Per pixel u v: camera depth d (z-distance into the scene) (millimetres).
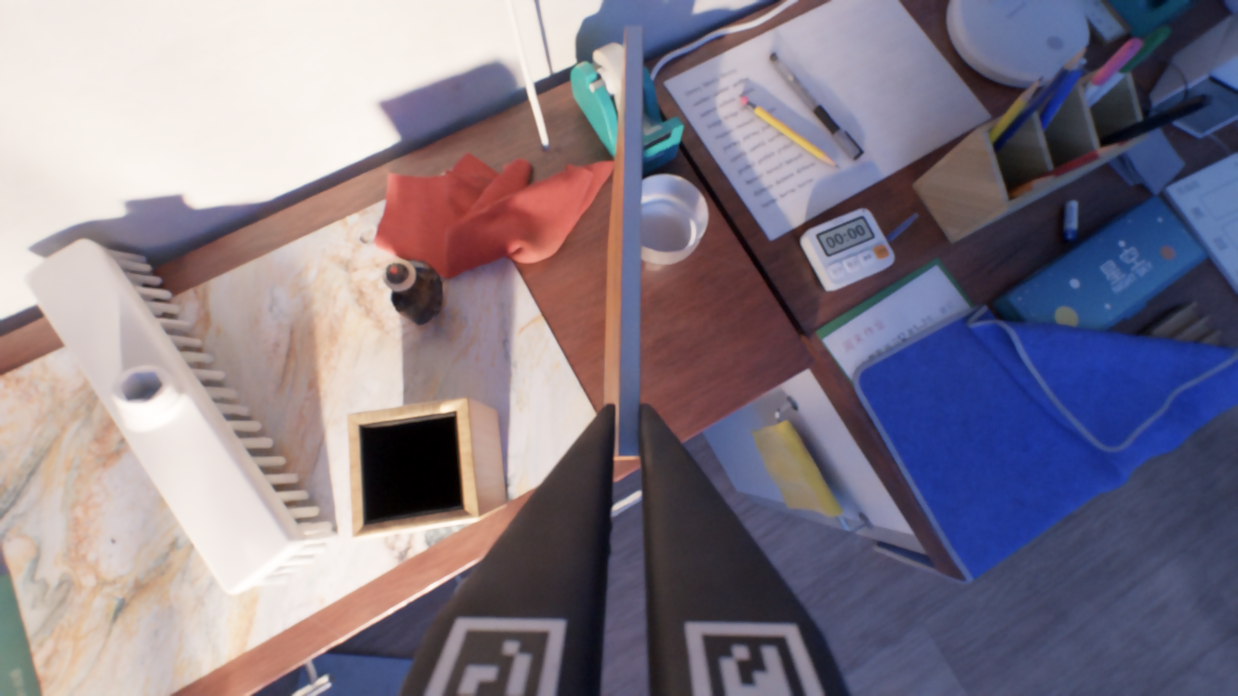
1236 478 1250
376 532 321
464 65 459
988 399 489
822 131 548
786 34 572
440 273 460
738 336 466
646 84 459
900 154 545
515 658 77
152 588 401
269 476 392
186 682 388
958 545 460
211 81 360
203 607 399
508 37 456
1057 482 476
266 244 466
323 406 436
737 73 559
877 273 517
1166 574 1195
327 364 444
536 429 439
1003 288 519
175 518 412
